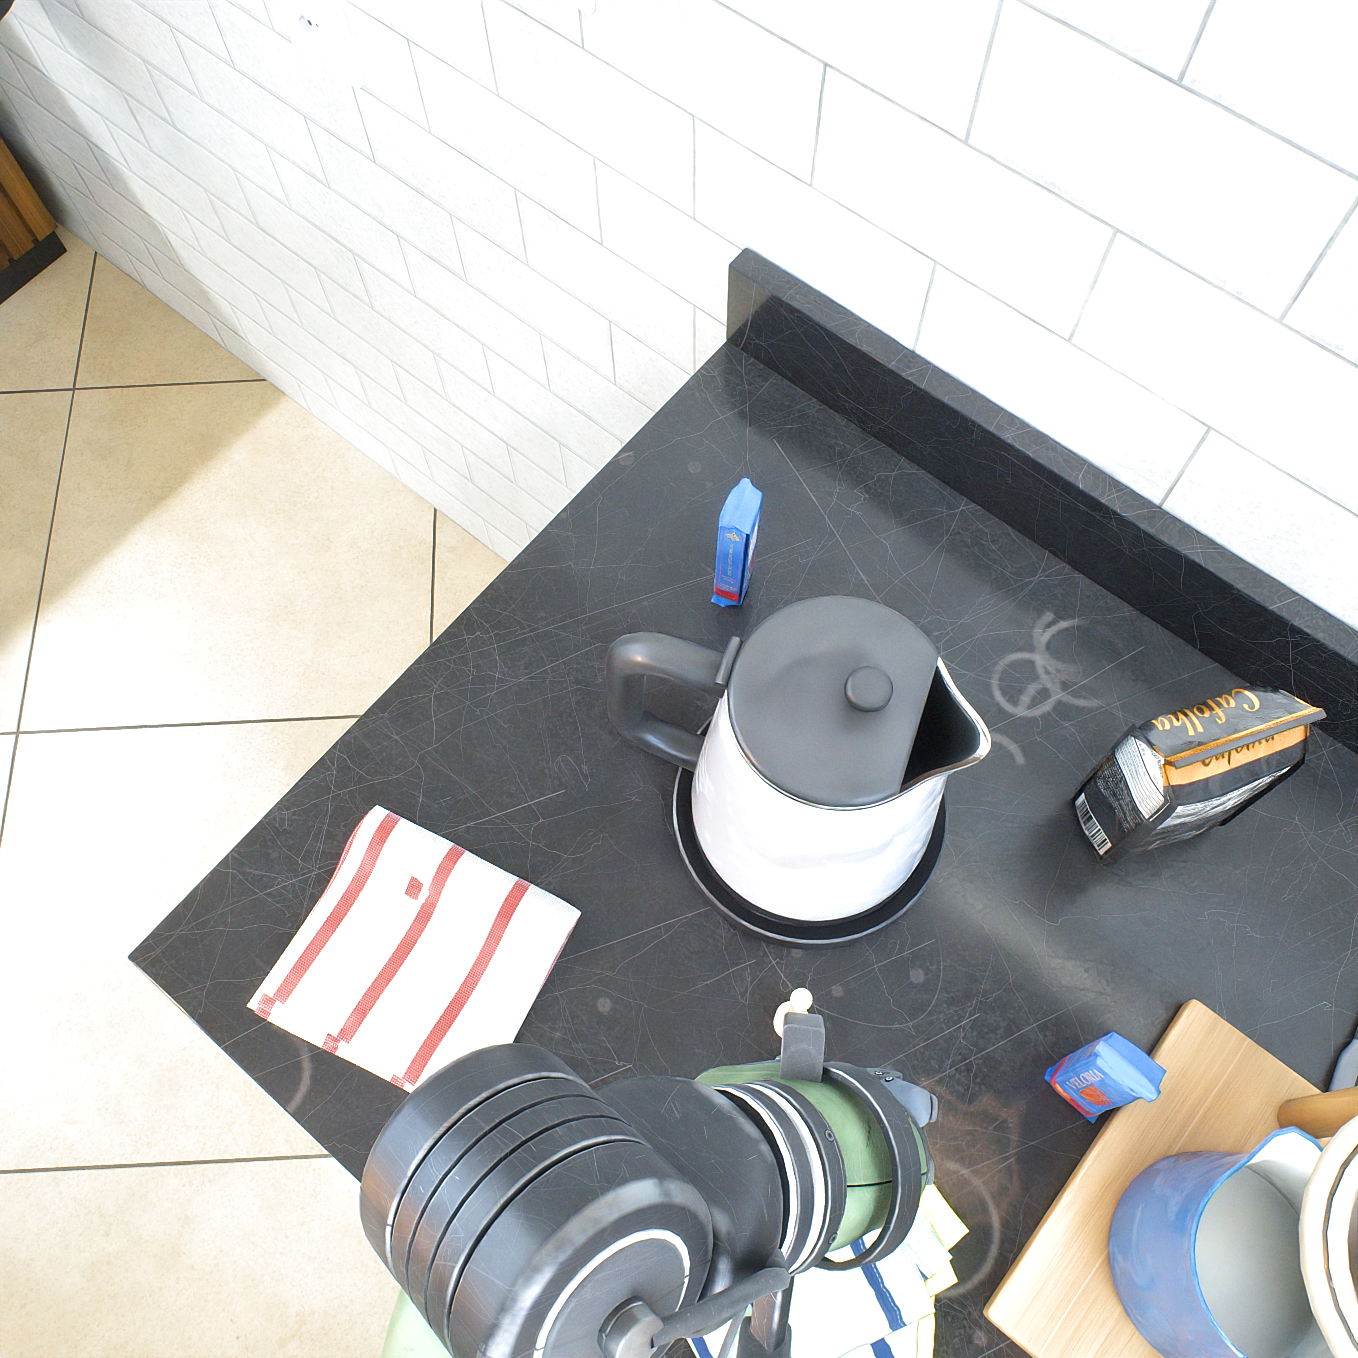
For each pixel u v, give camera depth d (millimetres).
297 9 1124
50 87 1752
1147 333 760
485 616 940
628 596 945
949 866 862
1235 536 841
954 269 829
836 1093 436
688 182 949
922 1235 761
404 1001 826
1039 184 730
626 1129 351
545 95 988
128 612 1972
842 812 665
